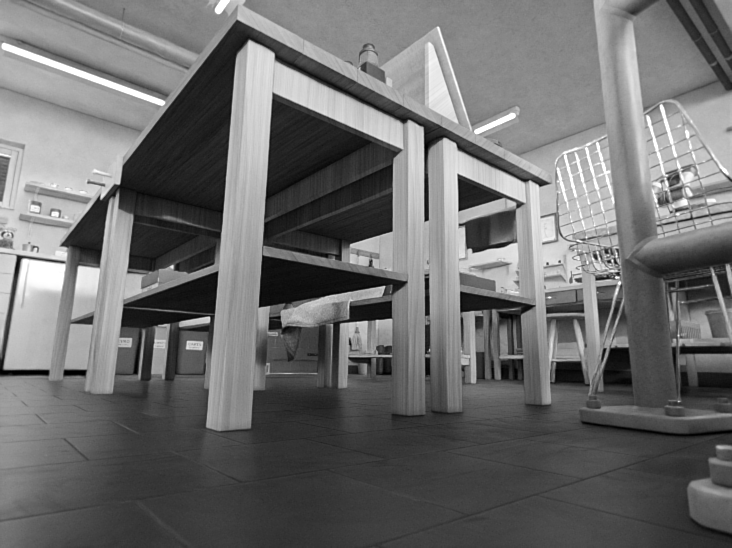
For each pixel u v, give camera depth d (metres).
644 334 0.979
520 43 3.279
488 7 2.957
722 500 0.337
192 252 2.420
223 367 0.802
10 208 3.840
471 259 5.289
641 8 1.095
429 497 0.415
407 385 1.086
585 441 0.752
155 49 3.096
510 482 0.474
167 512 0.361
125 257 1.715
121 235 1.716
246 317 0.840
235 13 0.890
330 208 1.736
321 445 0.671
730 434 0.867
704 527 0.347
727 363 3.368
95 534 0.312
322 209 1.778
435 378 1.206
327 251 2.355
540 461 0.584
